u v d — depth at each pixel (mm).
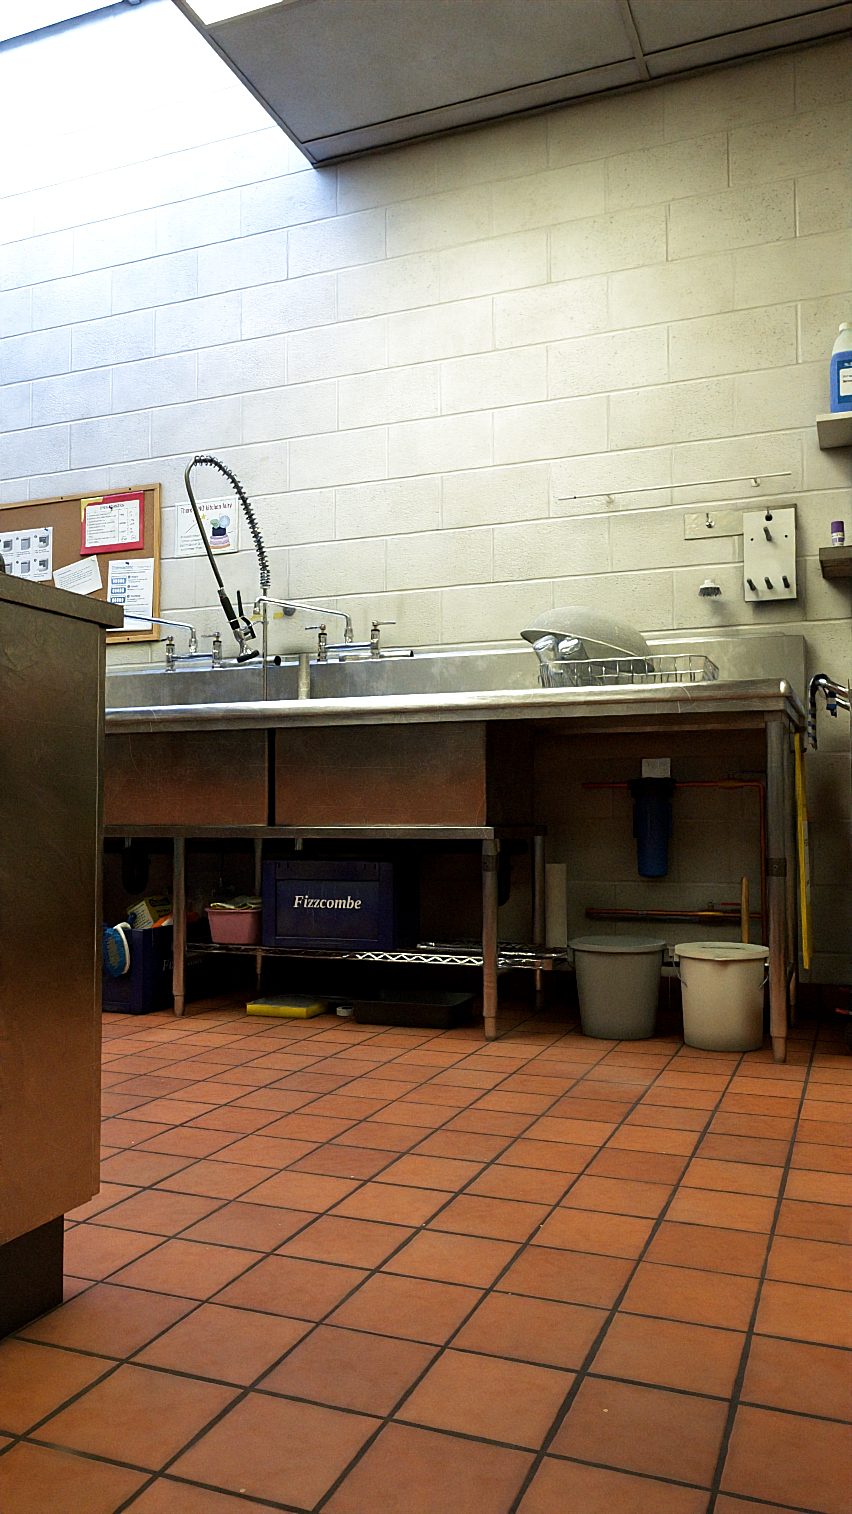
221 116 4173
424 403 3809
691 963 2829
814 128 3366
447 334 3788
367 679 3700
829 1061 2672
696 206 3490
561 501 3612
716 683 2676
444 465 3771
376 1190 1768
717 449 3432
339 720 3056
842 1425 1087
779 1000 2657
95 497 4302
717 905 3372
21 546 4425
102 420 4318
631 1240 1559
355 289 3928
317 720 3082
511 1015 3291
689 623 3441
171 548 4171
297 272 4020
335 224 3970
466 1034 3011
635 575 3510
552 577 3612
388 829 3043
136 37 4338
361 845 3659
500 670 3527
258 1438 1068
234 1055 2758
